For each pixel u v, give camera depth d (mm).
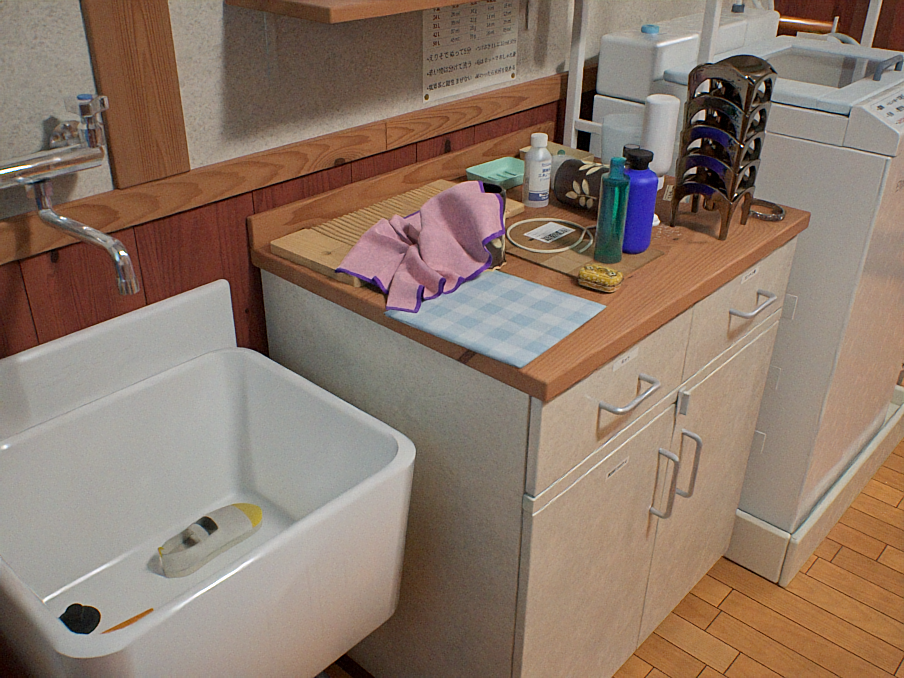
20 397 1121
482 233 1207
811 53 1927
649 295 1218
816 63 1937
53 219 1008
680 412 1376
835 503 1985
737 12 2012
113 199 1139
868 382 1927
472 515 1216
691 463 1522
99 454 1214
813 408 1727
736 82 1278
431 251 1221
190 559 1250
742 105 1288
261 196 1329
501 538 1190
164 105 1154
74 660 833
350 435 1198
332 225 1391
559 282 1250
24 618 877
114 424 1219
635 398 1172
